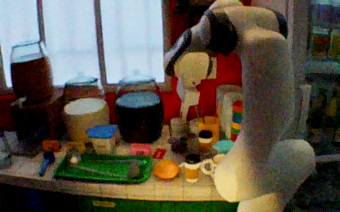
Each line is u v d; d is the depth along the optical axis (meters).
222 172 0.504
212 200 1.000
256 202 0.570
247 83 0.500
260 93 0.478
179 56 0.836
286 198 0.528
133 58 1.457
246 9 0.536
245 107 0.517
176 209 1.030
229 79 1.377
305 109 0.719
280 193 0.529
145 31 1.397
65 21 1.403
